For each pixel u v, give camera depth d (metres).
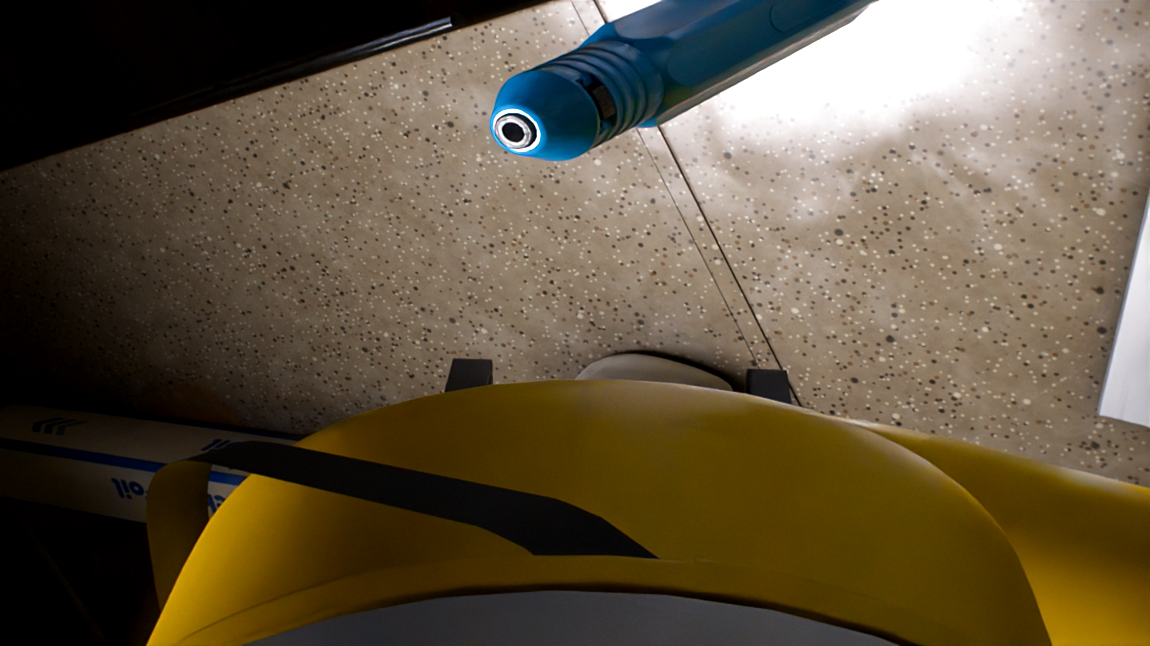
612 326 0.692
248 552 0.139
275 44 1.931
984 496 0.325
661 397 0.151
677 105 0.448
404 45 0.678
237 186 0.757
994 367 0.613
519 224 0.688
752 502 0.135
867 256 0.615
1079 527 0.316
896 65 0.571
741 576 0.105
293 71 0.853
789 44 0.487
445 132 0.682
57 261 0.848
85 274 0.842
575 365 0.713
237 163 0.750
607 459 0.139
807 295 0.637
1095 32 0.532
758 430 0.147
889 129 0.585
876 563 0.131
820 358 0.649
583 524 0.111
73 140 2.185
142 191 0.790
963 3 0.549
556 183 0.668
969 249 0.593
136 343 0.851
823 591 0.106
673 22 0.451
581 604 0.101
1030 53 0.546
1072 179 0.561
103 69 2.090
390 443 0.146
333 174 0.725
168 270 0.810
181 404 0.857
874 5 0.564
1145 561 0.308
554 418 0.146
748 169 0.621
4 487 0.890
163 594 0.167
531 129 0.407
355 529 0.134
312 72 0.730
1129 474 0.608
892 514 0.140
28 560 1.003
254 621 0.108
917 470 0.151
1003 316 0.600
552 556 0.105
